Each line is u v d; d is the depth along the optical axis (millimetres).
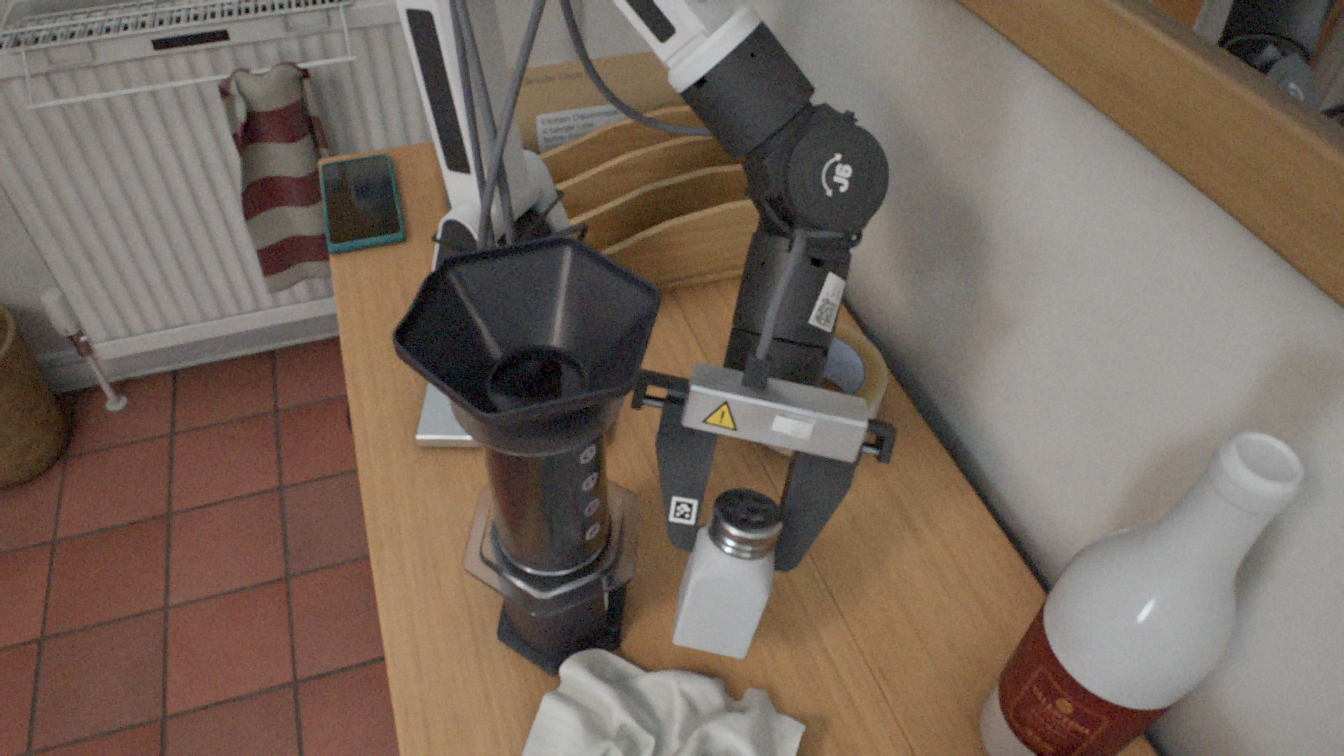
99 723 1317
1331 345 403
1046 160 561
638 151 862
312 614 1461
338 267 844
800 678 576
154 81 1321
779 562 511
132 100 1327
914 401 788
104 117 1326
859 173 465
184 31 1281
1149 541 398
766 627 600
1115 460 560
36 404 1569
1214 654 401
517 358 454
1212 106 408
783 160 467
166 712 1337
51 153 1334
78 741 1298
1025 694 483
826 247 472
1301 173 373
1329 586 429
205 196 1473
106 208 1427
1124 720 438
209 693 1360
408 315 402
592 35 1577
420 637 586
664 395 744
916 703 566
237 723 1329
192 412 1754
